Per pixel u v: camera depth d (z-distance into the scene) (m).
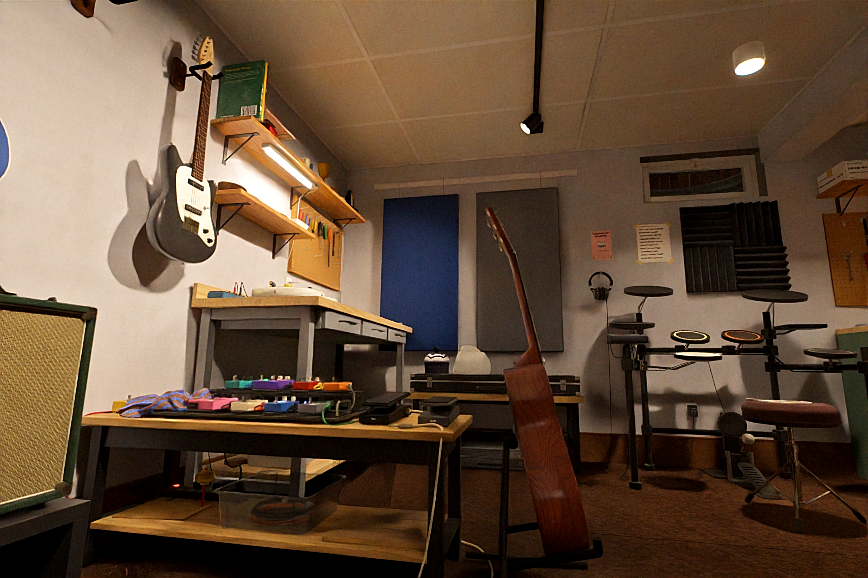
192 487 1.617
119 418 1.341
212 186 1.839
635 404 2.919
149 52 1.722
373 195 3.575
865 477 2.527
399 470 2.602
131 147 1.633
